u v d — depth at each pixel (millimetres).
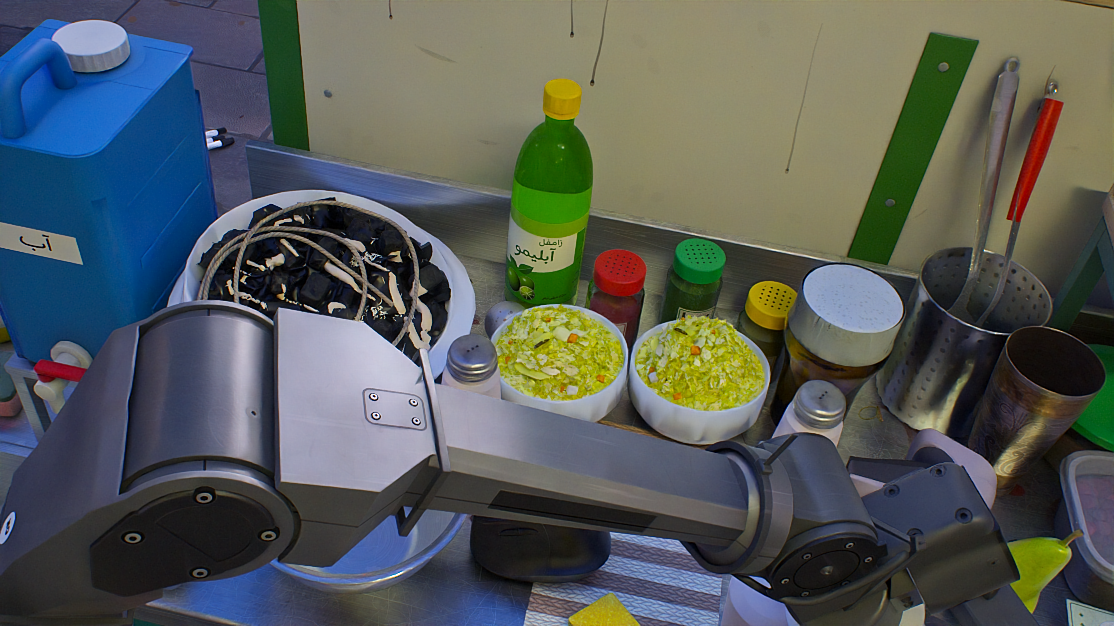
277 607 757
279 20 987
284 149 1018
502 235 1027
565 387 858
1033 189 945
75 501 333
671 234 984
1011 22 848
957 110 909
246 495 331
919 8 856
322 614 757
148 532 332
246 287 889
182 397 342
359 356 384
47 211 856
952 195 966
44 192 842
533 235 926
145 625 815
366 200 991
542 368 852
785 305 907
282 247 906
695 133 978
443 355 896
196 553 344
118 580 346
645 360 898
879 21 870
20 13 2995
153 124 893
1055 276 1003
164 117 909
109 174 841
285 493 334
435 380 931
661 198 1035
